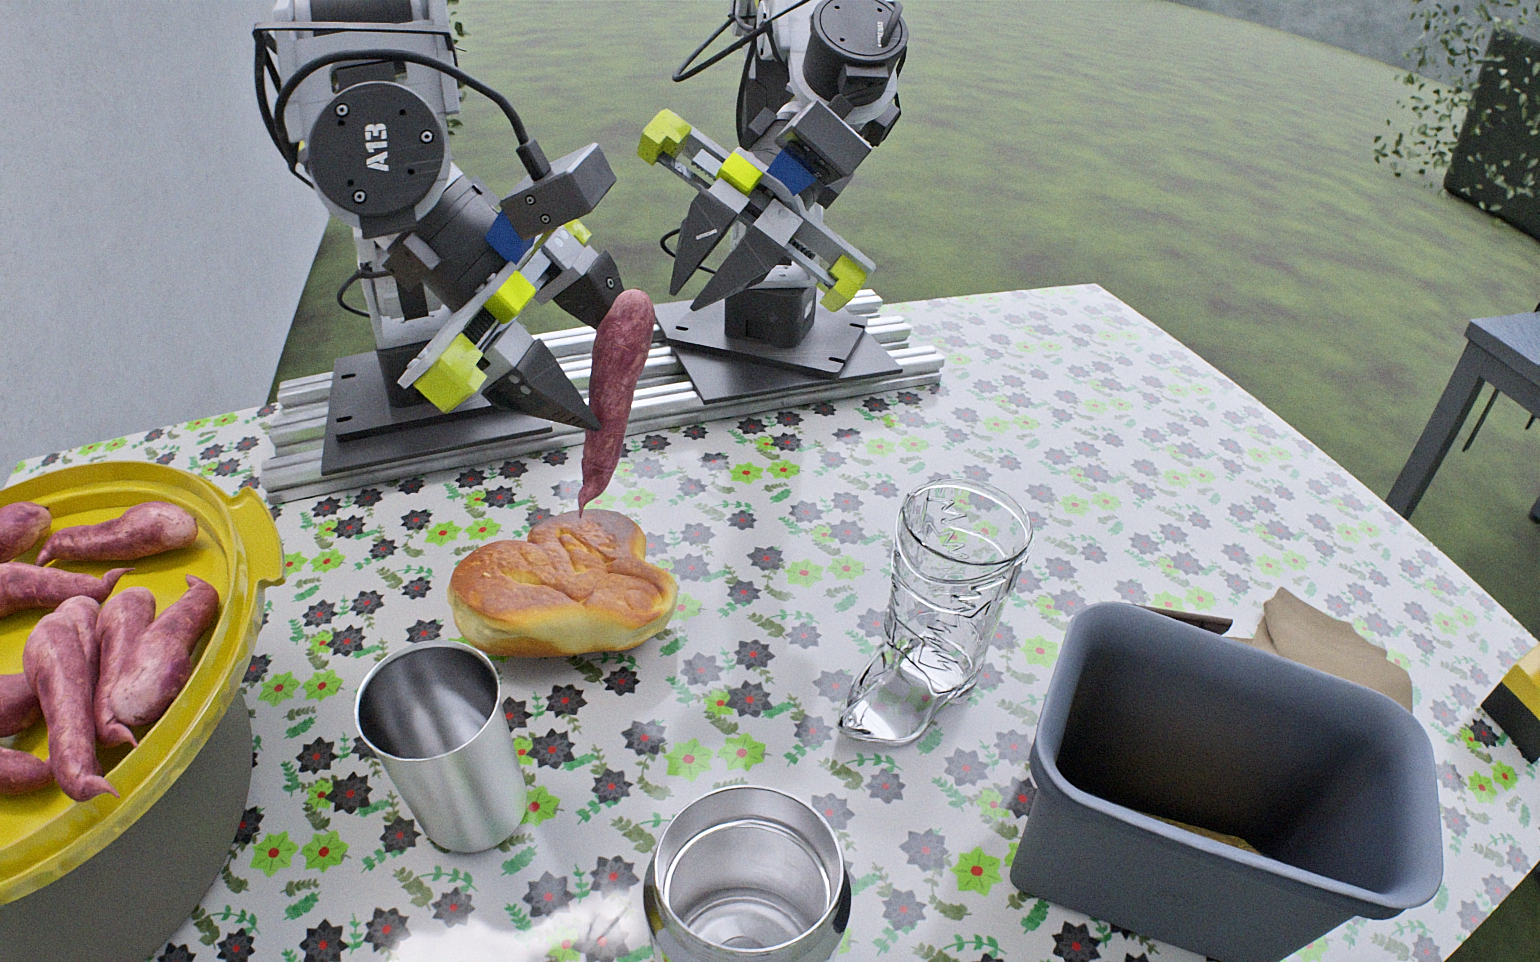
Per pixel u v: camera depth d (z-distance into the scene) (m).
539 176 0.359
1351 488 0.743
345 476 0.673
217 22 1.735
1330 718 0.372
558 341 0.831
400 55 0.305
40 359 0.910
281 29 0.291
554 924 0.402
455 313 0.404
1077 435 0.789
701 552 0.638
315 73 0.314
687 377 0.824
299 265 2.572
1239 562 0.649
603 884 0.423
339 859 0.418
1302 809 0.404
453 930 0.393
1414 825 0.309
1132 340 0.964
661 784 0.477
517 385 0.400
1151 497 0.716
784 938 0.395
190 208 1.557
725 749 0.499
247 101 2.023
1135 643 0.411
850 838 0.453
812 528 0.665
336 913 0.391
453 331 0.372
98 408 1.080
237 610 0.368
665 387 0.767
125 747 0.319
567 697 0.524
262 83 0.305
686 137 0.471
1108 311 1.026
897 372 0.801
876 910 0.418
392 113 0.297
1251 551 0.661
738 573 0.622
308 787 0.452
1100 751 0.452
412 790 0.378
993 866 0.439
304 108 0.317
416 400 0.702
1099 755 0.454
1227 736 0.405
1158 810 0.455
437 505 0.668
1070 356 0.918
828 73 0.440
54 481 0.436
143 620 0.349
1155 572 0.637
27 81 0.855
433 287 0.395
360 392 0.720
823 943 0.301
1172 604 0.608
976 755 0.500
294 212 2.552
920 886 0.429
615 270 0.458
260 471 0.694
